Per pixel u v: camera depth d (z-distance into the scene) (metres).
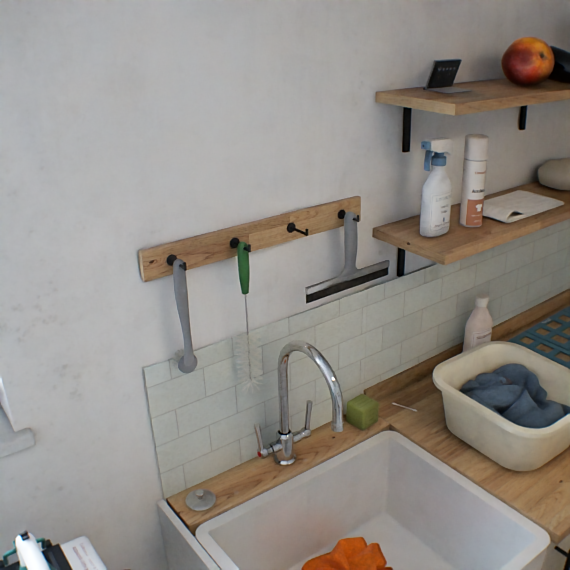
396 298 1.647
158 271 1.190
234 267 1.319
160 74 1.085
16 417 1.127
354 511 1.616
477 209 1.489
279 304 1.426
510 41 1.617
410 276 1.652
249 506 1.385
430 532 1.559
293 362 1.496
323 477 1.492
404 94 1.338
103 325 1.178
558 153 1.925
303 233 1.311
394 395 1.749
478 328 1.770
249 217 1.300
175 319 1.272
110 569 1.378
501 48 1.604
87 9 0.973
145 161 1.124
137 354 1.244
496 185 1.775
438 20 1.437
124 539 1.375
